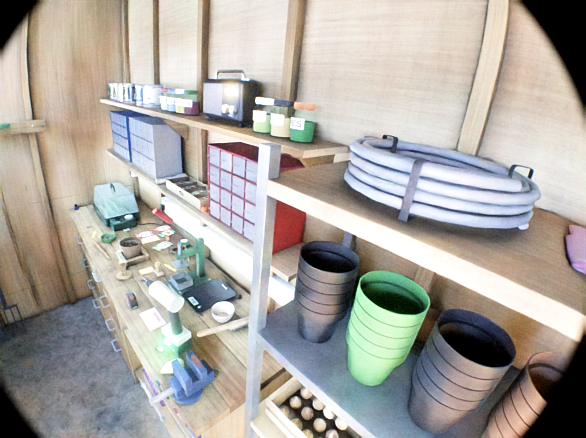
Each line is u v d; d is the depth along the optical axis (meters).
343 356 0.628
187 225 1.776
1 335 1.850
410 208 0.375
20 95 1.644
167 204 1.935
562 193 0.511
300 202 0.468
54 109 1.834
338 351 0.640
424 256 0.337
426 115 0.686
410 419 0.495
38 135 1.819
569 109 0.462
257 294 0.628
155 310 1.257
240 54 1.126
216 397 0.921
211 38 1.240
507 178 0.330
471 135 0.591
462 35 0.578
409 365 0.613
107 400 1.660
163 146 1.515
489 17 0.499
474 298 0.697
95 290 2.213
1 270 1.899
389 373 0.549
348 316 0.748
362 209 0.418
